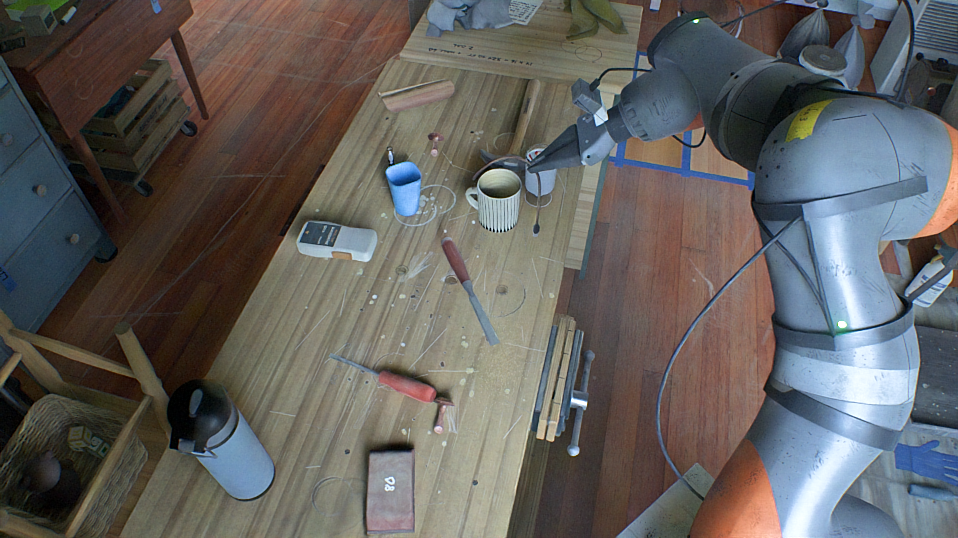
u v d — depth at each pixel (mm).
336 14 3352
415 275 1254
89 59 1987
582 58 1729
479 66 1702
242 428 852
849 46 2907
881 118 558
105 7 2029
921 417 1942
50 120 2253
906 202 561
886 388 573
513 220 1315
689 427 1927
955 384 1986
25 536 872
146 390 1145
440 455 1027
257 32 3238
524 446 1040
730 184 2594
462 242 1309
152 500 965
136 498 1269
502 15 1825
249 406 1071
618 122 1006
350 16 3341
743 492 626
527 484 1800
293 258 1275
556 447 1881
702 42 849
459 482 999
